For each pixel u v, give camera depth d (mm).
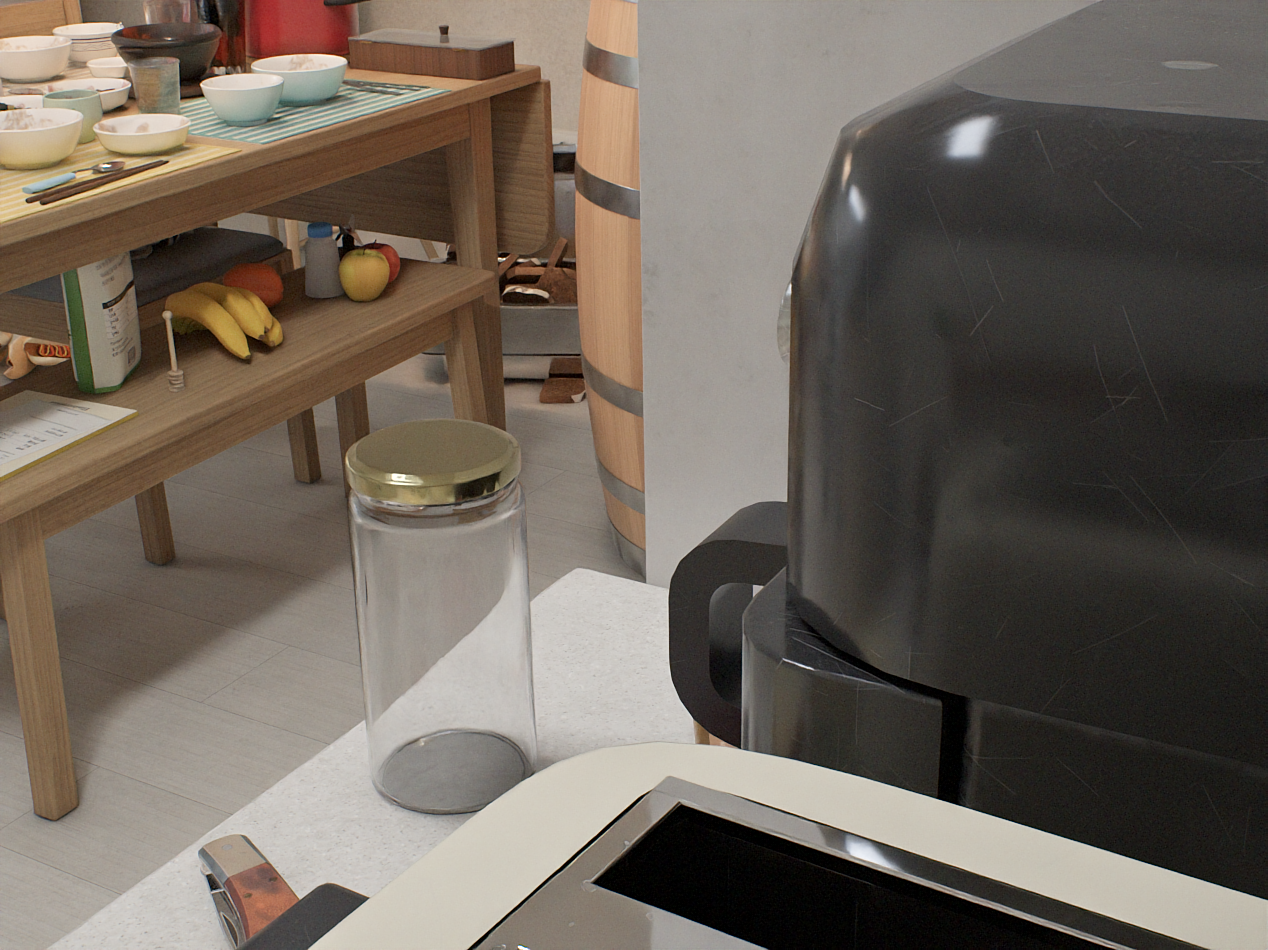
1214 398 387
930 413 422
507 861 349
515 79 2845
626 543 2845
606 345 2680
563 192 3988
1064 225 399
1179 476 397
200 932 637
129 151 2304
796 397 469
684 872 371
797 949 362
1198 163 395
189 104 2638
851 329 432
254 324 2474
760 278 797
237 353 2464
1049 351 402
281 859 677
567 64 4050
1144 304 392
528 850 352
